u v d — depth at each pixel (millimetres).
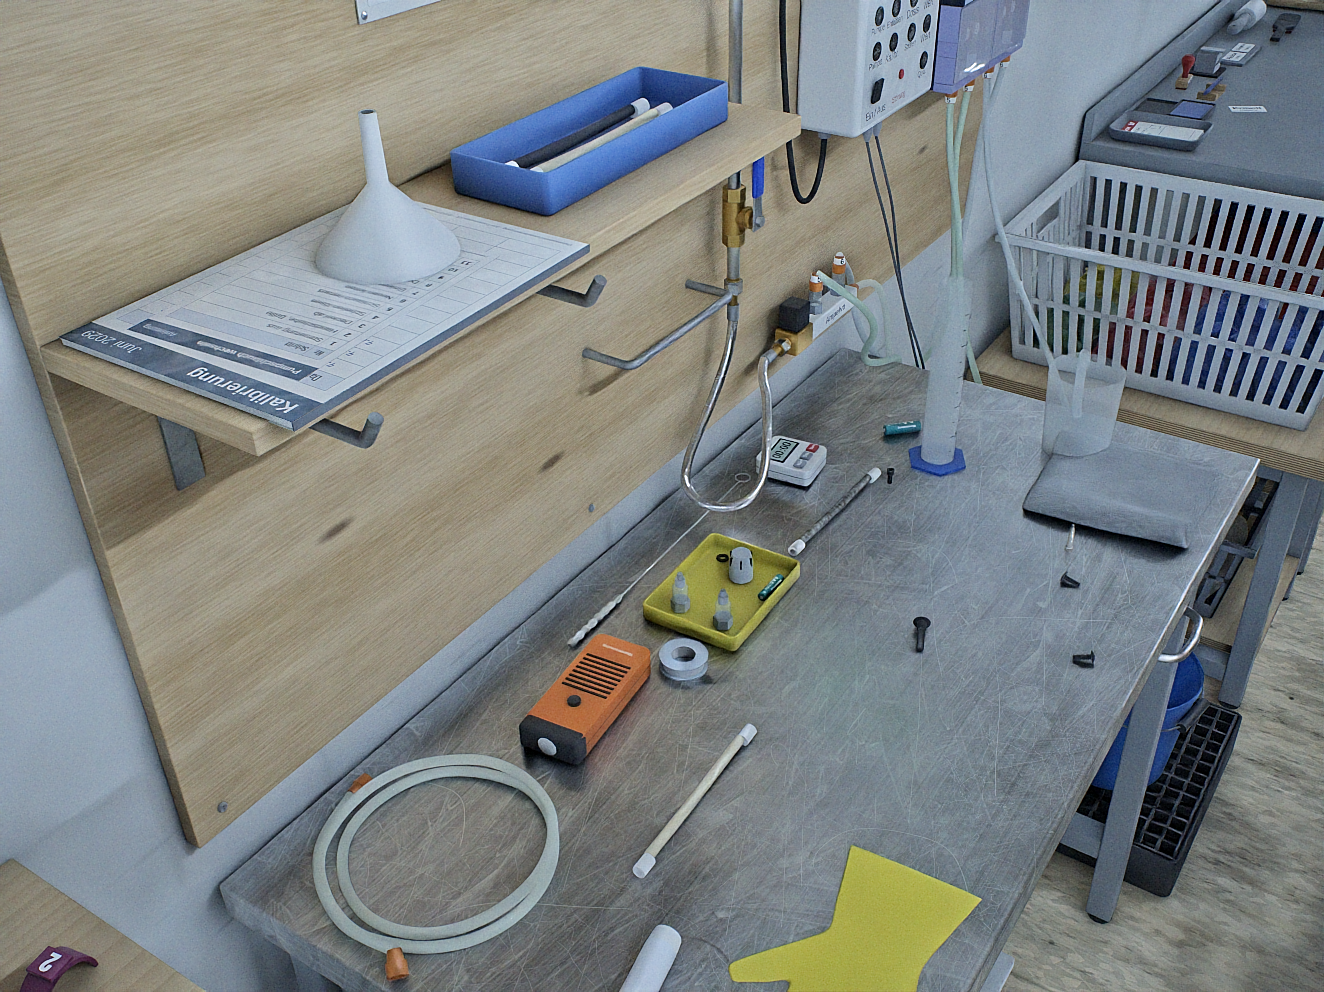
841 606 1484
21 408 889
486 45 1134
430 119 1103
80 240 868
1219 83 2994
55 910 951
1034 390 2458
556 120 1158
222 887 1179
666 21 1345
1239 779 2444
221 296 911
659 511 1646
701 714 1345
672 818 1219
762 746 1306
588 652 1381
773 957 1102
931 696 1360
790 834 1213
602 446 1487
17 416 888
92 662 1002
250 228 980
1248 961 2125
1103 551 1560
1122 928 2179
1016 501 1649
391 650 1275
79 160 851
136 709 1052
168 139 900
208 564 1045
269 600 1114
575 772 1282
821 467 1709
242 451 1039
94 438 922
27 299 850
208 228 949
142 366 829
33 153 824
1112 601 1482
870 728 1324
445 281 925
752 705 1354
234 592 1077
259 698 1140
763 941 1118
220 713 1106
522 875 1180
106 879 1081
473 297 903
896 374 1923
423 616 1301
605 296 1401
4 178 814
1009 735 1312
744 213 1489
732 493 1676
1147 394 2417
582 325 1381
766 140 1180
